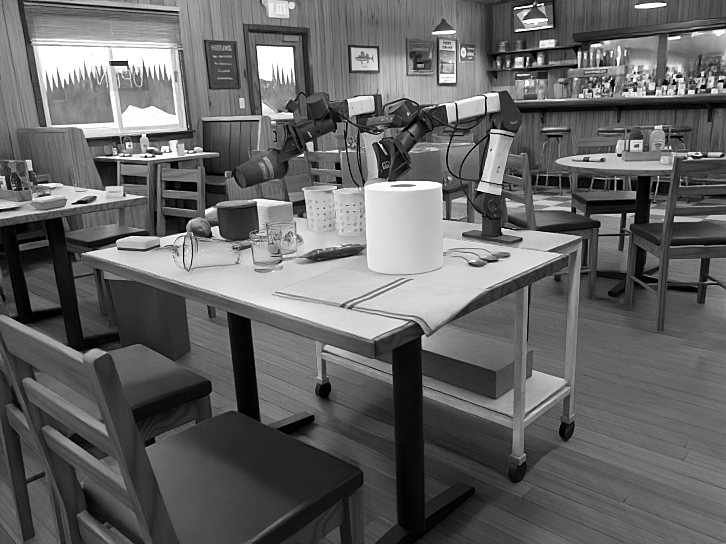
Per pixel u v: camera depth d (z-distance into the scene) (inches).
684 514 68.71
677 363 106.69
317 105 72.51
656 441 83.31
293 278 58.72
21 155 223.19
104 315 145.51
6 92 217.46
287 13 298.16
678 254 118.28
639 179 145.56
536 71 395.25
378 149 70.32
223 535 41.28
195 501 44.95
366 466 80.72
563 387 82.46
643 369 105.04
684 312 130.82
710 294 141.42
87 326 139.17
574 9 387.49
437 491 74.89
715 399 93.74
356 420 92.57
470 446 84.25
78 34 229.90
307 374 109.21
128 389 63.56
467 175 152.77
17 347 39.67
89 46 232.86
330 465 48.94
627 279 135.34
